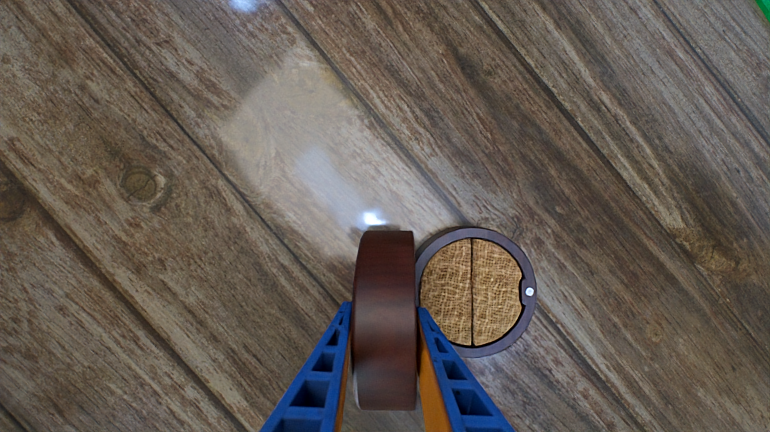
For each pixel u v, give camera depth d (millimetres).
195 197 181
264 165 183
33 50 176
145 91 179
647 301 196
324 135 185
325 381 81
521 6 191
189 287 181
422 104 188
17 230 176
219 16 181
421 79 188
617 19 194
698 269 197
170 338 180
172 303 180
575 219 193
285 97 183
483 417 74
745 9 199
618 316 195
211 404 181
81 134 177
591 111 193
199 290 181
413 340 101
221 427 182
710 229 198
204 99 181
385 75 186
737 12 198
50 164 176
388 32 186
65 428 177
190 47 180
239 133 182
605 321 194
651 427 196
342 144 185
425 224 188
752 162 199
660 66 196
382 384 103
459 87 189
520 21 191
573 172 193
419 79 188
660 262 196
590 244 194
